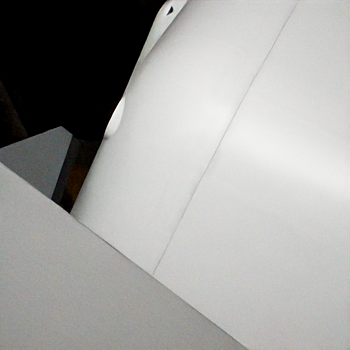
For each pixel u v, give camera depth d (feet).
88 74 1.281
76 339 0.180
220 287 0.419
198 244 0.414
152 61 0.420
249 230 0.407
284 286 0.412
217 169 0.402
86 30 1.221
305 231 0.402
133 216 0.418
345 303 0.408
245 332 0.424
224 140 0.401
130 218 0.419
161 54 0.419
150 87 0.412
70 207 1.491
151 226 0.418
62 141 0.481
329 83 0.418
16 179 0.210
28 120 1.357
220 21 0.428
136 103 0.414
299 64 0.420
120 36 1.240
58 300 0.185
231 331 0.426
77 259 0.202
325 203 0.399
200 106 0.403
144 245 0.422
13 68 1.328
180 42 0.419
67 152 0.480
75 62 1.261
